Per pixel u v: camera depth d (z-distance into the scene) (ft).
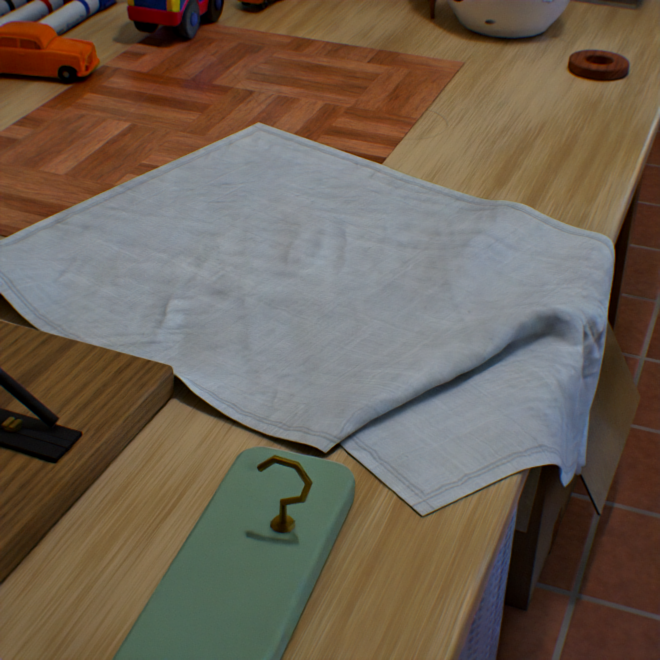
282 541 1.684
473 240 2.483
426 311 2.289
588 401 2.377
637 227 8.183
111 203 2.619
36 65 3.190
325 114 3.074
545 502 4.909
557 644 5.026
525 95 3.236
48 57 3.175
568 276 2.408
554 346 2.201
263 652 1.514
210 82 3.235
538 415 2.027
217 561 1.648
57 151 2.843
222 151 2.859
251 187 2.703
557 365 2.155
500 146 2.952
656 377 6.688
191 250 2.454
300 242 2.495
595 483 4.843
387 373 2.061
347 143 2.928
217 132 2.961
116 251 2.441
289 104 3.122
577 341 2.220
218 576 1.624
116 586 1.672
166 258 2.423
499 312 2.276
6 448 1.823
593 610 5.194
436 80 3.294
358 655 1.580
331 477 1.804
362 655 1.580
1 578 1.662
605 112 3.152
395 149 2.920
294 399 2.034
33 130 2.940
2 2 3.582
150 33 3.562
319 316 2.267
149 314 2.257
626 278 7.599
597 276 2.435
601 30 3.699
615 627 5.115
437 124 3.055
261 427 1.969
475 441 1.960
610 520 5.683
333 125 3.017
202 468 1.891
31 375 1.984
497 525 1.802
